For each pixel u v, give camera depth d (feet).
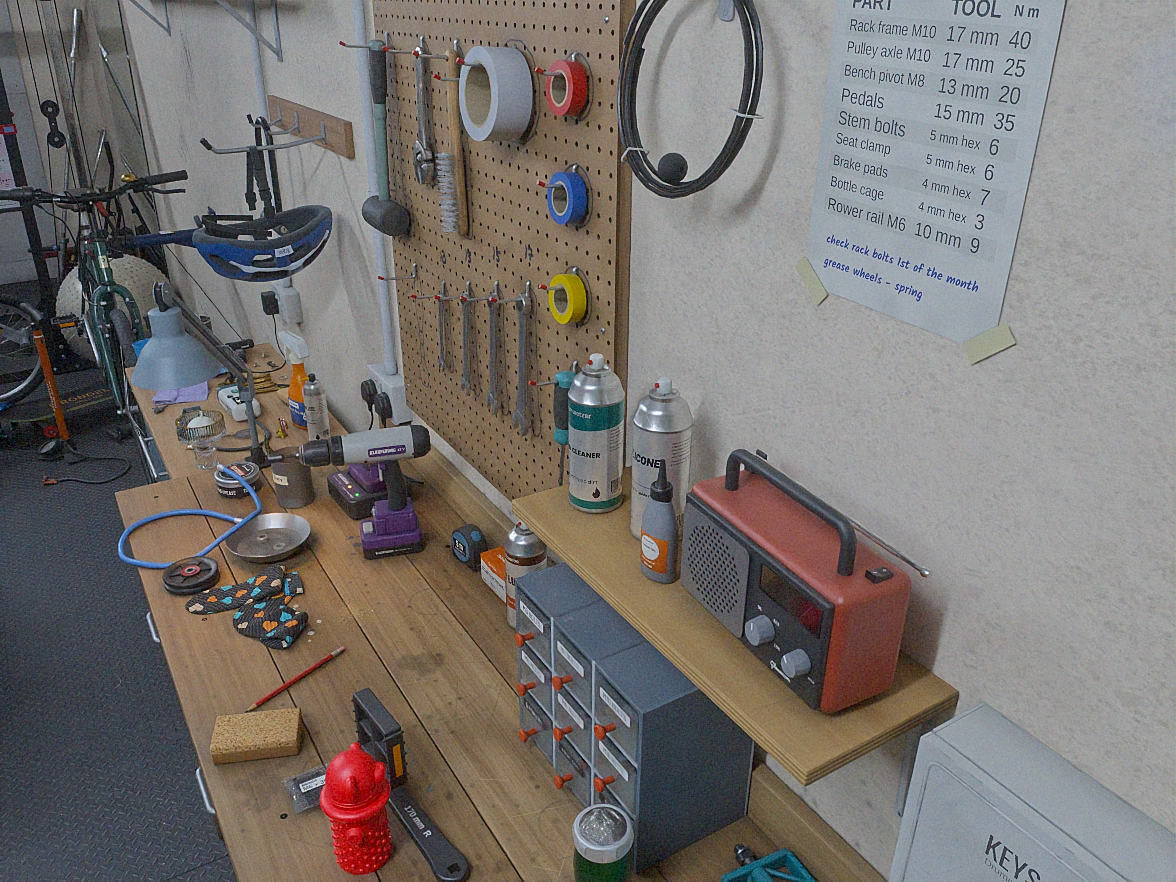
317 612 4.918
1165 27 1.840
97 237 9.646
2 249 20.133
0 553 10.752
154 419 7.458
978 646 2.627
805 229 2.840
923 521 2.700
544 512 3.627
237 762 3.962
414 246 5.445
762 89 2.857
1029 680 2.500
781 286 2.989
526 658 3.902
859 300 2.712
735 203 3.087
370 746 3.864
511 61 3.801
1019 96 2.141
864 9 2.456
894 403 2.694
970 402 2.465
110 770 7.789
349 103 6.111
